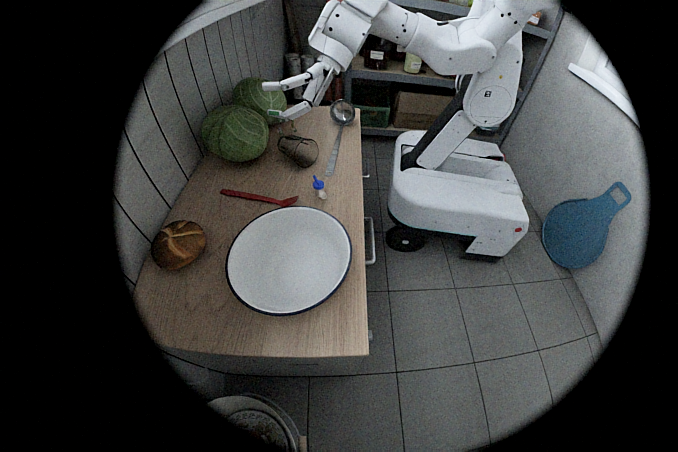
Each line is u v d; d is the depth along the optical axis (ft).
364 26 1.420
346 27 1.400
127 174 1.152
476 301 3.256
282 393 2.261
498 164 3.456
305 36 4.841
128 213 1.173
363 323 1.257
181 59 1.545
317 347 1.146
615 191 2.996
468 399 2.414
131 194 1.198
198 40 1.713
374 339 2.781
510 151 5.514
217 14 0.898
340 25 1.392
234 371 1.985
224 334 1.112
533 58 4.594
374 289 3.210
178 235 1.284
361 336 1.211
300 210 1.440
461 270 3.569
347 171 2.078
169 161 1.572
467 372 2.618
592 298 3.261
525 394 2.457
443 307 3.150
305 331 1.190
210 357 1.259
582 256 3.340
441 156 2.987
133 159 1.198
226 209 1.643
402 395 2.400
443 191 2.886
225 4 0.943
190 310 1.155
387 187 4.610
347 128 2.554
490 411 2.327
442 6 3.546
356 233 1.648
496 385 2.531
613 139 2.996
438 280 3.415
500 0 1.389
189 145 1.807
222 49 2.157
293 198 1.793
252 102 2.086
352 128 2.566
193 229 1.349
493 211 2.766
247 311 1.211
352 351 1.156
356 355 1.149
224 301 1.224
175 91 1.555
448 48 1.664
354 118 2.524
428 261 3.609
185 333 1.070
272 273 1.370
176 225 1.324
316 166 2.073
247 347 1.092
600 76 3.415
